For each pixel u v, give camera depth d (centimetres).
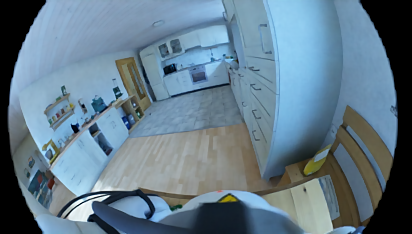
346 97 28.6
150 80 389.1
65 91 102.2
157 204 17.5
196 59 390.9
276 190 28.8
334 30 16.7
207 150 153.0
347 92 26.9
